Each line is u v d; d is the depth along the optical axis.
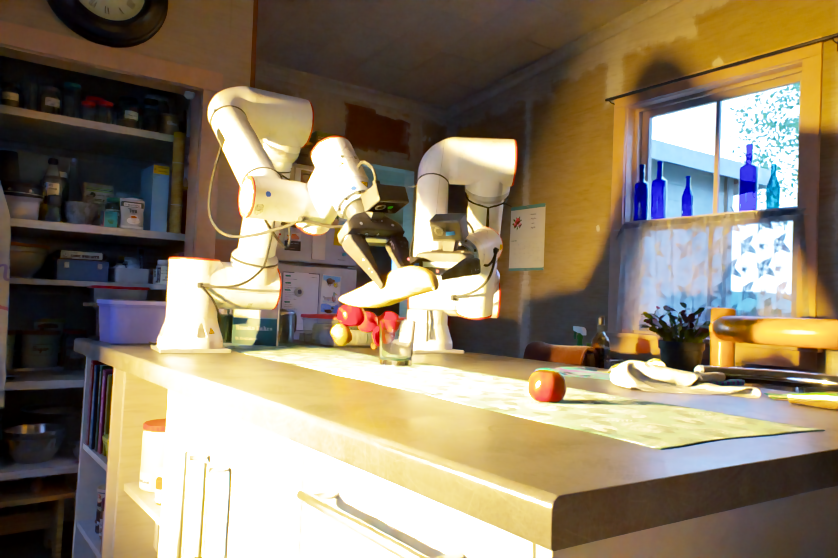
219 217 2.949
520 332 4.231
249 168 1.319
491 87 4.512
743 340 2.053
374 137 4.602
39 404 3.218
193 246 2.884
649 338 3.435
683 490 0.574
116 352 1.589
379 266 7.713
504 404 0.938
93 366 1.941
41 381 2.678
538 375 0.973
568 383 1.256
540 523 0.494
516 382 1.228
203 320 1.636
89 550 1.980
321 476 0.820
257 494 0.967
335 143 1.275
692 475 0.582
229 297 1.679
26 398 3.236
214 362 1.398
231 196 2.981
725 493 0.609
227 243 2.968
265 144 1.612
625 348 3.579
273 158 1.625
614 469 0.580
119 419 1.702
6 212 2.545
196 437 1.188
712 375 1.290
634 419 0.855
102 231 2.806
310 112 1.634
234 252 1.713
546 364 1.679
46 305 3.285
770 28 3.079
